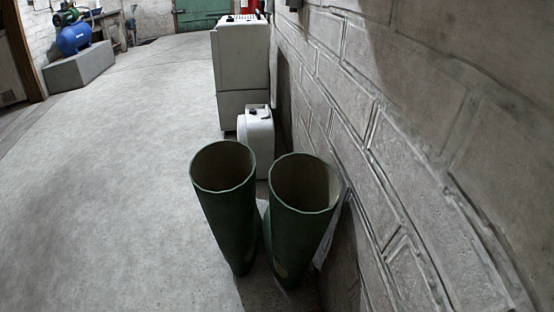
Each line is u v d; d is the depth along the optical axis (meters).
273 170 0.395
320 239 0.401
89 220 0.690
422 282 0.178
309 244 0.382
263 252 0.645
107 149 1.012
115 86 1.677
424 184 0.184
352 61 0.316
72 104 1.475
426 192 0.181
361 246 0.317
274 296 0.544
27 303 0.404
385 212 0.254
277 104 1.198
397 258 0.226
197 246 0.653
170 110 1.294
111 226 0.682
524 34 0.070
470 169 0.131
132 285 0.536
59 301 0.447
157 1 3.037
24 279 0.460
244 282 0.573
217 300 0.530
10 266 0.476
